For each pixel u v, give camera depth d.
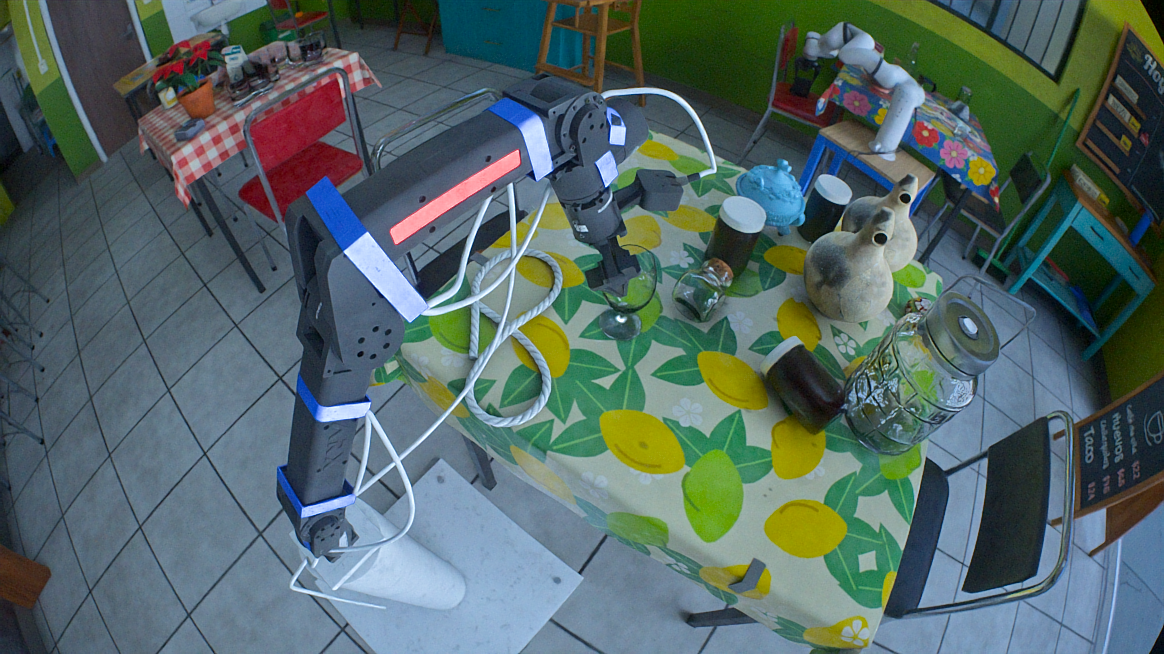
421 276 1.126
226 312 1.609
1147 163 0.848
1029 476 0.515
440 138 0.326
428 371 0.629
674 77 2.764
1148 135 0.757
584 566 1.137
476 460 1.061
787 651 0.974
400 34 3.670
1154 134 0.709
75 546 0.928
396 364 0.715
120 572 0.933
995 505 0.569
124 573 0.935
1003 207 1.835
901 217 0.657
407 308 0.324
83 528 0.980
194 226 1.955
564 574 1.112
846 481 0.531
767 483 0.533
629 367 0.633
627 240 0.788
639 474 0.541
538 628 1.023
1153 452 0.631
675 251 0.776
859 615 0.422
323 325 0.313
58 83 1.756
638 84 2.504
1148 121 0.712
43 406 1.236
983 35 1.339
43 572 0.778
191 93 1.062
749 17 2.168
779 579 0.459
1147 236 1.050
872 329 0.690
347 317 0.291
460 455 1.317
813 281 0.641
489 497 1.245
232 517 1.131
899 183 0.634
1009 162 1.657
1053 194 1.502
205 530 1.090
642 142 0.454
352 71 1.457
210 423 1.313
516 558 1.134
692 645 1.004
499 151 0.326
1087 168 1.258
